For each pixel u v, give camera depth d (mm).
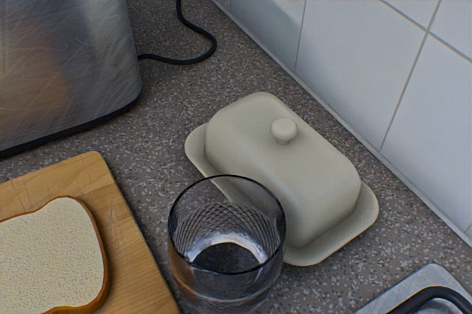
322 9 480
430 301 382
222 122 434
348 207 415
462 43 354
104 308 358
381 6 410
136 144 492
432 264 403
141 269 380
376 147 491
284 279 397
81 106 471
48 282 357
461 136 389
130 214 414
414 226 435
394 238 426
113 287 369
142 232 423
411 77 412
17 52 400
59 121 470
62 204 404
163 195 450
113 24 436
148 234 422
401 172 471
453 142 399
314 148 413
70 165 448
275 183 391
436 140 415
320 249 404
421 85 405
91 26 420
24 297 348
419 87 408
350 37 460
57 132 478
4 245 376
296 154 408
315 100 544
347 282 397
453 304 380
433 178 437
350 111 506
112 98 487
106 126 508
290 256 395
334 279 398
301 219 381
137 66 501
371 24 429
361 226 415
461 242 425
